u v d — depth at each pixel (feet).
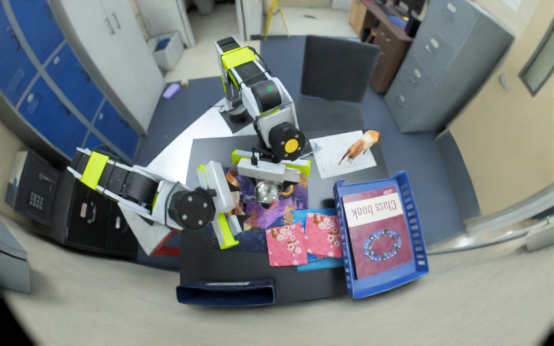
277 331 0.900
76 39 2.069
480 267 0.868
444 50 3.256
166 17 6.284
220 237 1.070
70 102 2.250
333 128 3.755
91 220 2.202
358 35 8.764
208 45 7.973
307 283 1.606
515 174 2.301
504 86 2.440
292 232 1.746
